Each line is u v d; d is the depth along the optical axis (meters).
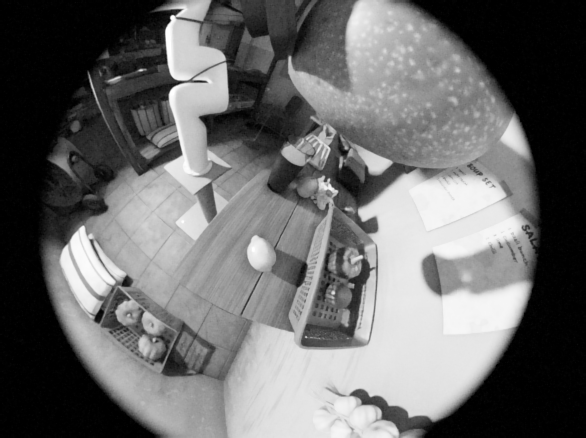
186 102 0.154
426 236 0.196
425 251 0.183
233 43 1.826
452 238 0.132
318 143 0.624
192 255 0.168
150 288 0.473
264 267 0.184
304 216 0.329
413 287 0.170
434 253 0.159
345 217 0.287
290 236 0.282
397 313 0.166
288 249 0.266
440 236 0.161
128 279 0.392
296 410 0.113
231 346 0.580
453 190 0.151
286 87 1.268
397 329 0.144
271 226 0.268
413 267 0.194
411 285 0.176
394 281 0.219
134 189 0.584
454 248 0.119
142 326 0.324
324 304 0.247
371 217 0.421
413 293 0.162
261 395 0.205
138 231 0.541
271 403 0.161
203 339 0.517
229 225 0.222
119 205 0.474
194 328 0.525
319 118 1.137
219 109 0.240
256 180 0.298
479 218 0.080
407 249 0.231
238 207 0.246
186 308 0.560
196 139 0.263
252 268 0.212
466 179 0.117
